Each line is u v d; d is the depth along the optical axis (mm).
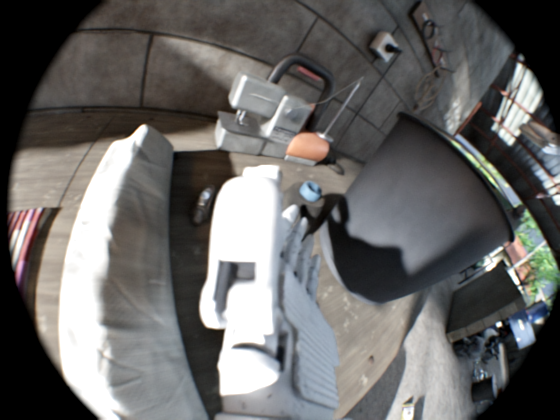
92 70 176
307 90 511
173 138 332
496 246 125
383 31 365
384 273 220
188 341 134
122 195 128
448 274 176
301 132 452
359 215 247
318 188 232
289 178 441
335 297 262
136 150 169
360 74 507
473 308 1196
